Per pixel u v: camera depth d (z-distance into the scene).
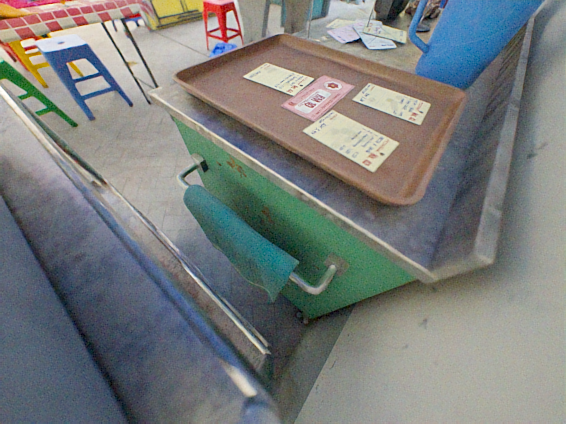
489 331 0.128
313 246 0.321
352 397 0.222
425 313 0.198
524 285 0.126
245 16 2.046
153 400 0.129
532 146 0.210
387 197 0.192
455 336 0.149
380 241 0.189
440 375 0.140
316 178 0.231
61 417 0.091
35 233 0.191
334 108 0.312
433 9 0.633
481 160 0.216
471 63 0.330
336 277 0.341
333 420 0.228
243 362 0.135
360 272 0.276
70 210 0.207
